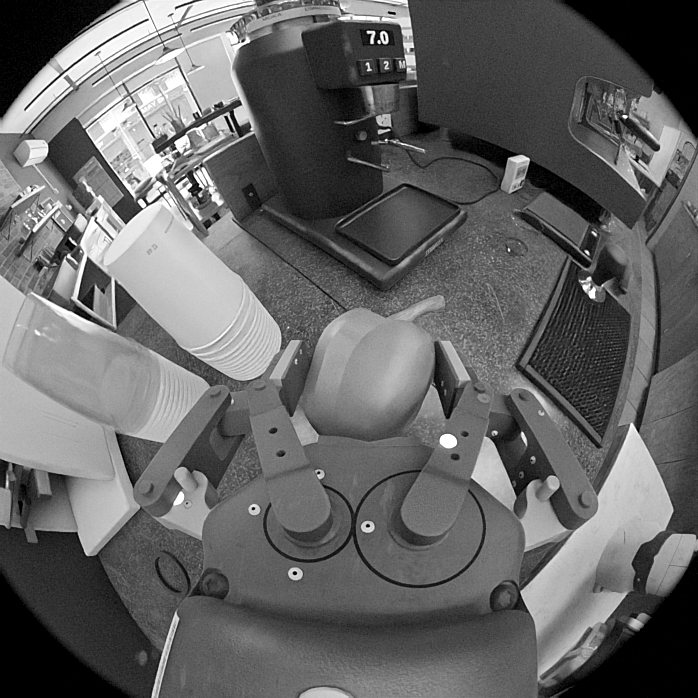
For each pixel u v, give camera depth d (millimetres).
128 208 2817
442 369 113
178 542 200
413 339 114
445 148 450
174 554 192
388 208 306
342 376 119
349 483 58
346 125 202
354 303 294
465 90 274
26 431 98
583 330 216
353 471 61
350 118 196
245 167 348
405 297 286
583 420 175
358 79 125
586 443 172
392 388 110
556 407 199
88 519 180
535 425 64
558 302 236
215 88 2243
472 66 210
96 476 178
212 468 76
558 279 254
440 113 368
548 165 281
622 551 114
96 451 200
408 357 112
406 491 54
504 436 82
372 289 298
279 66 124
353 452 67
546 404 203
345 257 289
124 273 116
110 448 230
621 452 233
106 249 1573
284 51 108
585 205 316
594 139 258
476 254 296
